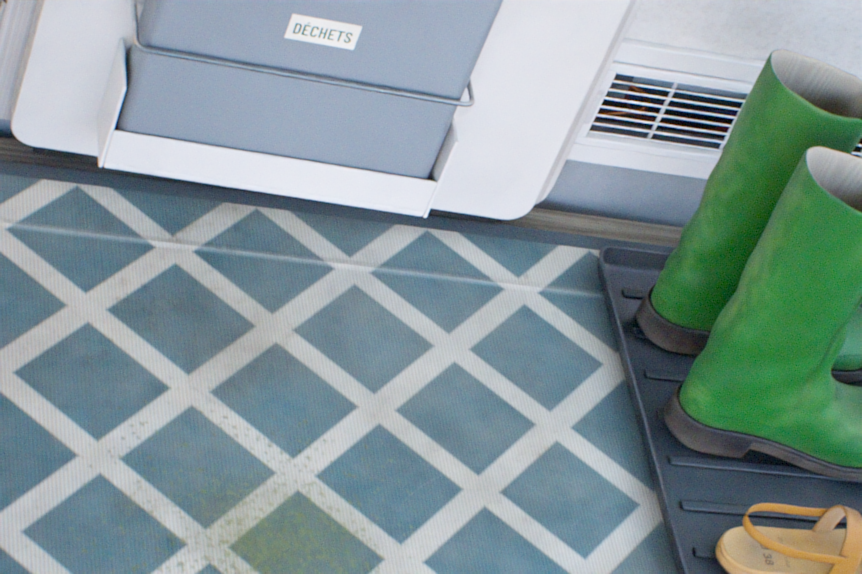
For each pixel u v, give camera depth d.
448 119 2.508
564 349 2.639
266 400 2.442
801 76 2.514
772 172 2.496
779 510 2.498
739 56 2.711
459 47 2.438
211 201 2.609
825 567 2.513
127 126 2.456
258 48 2.404
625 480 2.536
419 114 2.497
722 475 2.584
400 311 2.593
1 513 2.237
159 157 2.481
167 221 2.566
